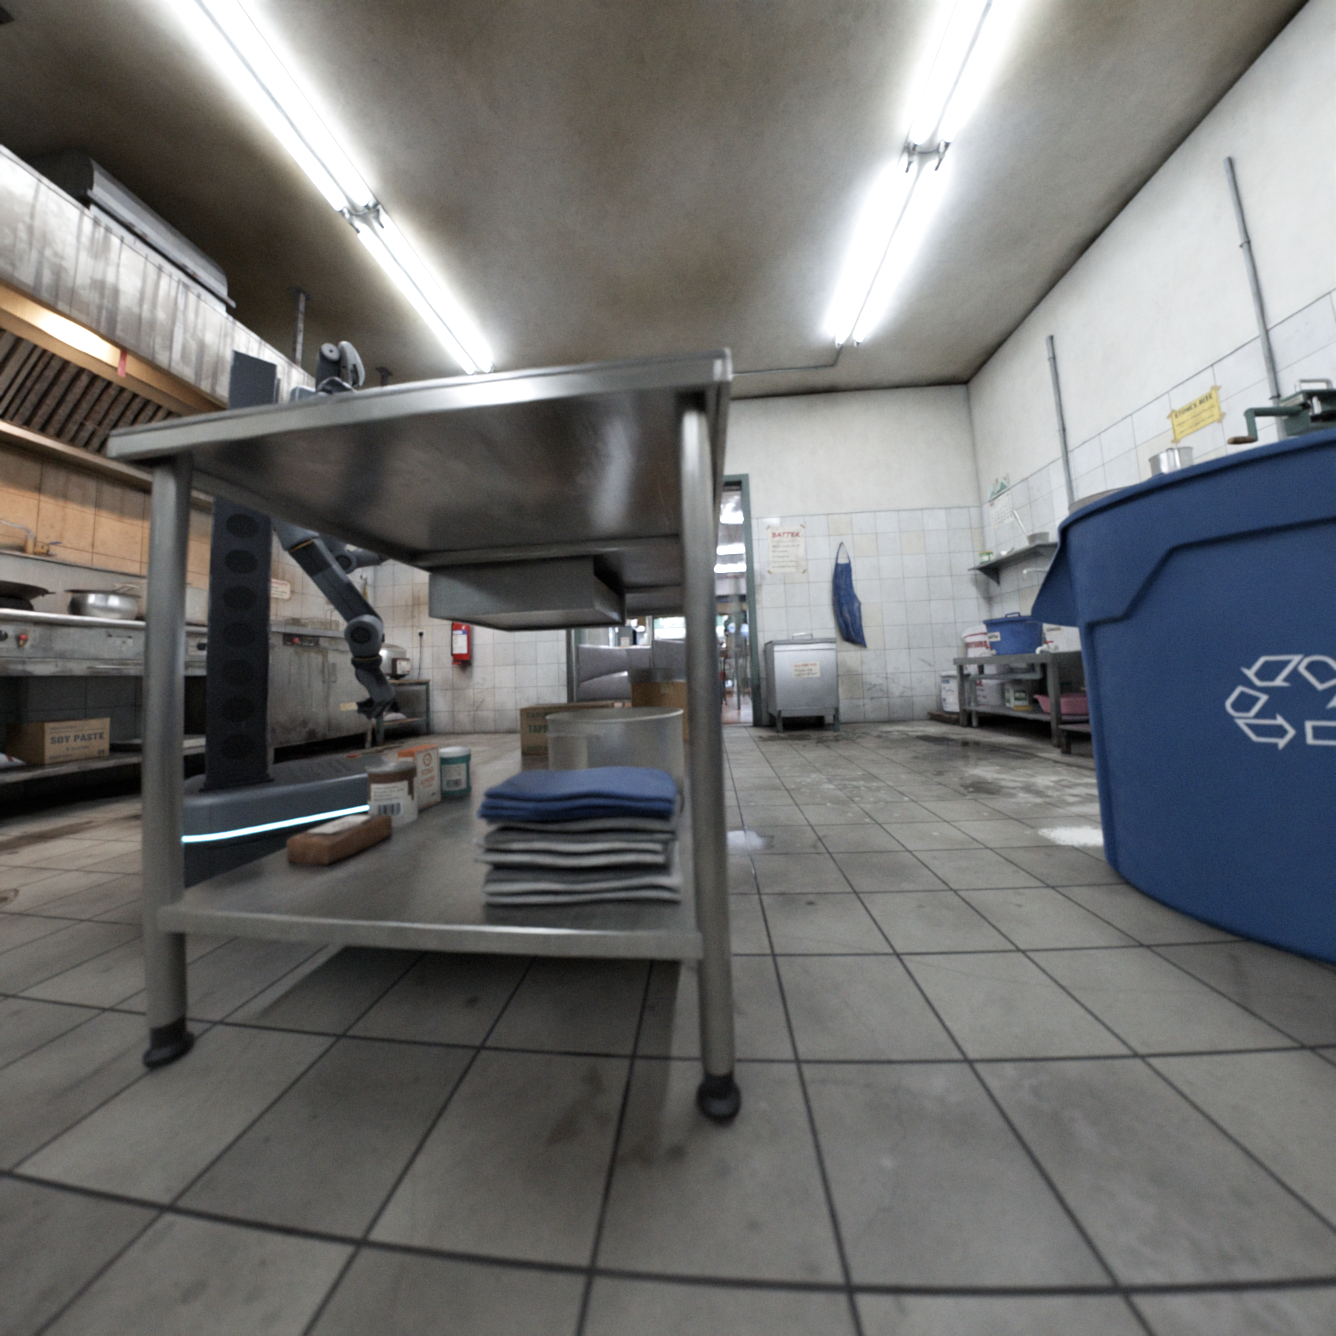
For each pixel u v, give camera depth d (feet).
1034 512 9.659
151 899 1.627
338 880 1.891
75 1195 1.130
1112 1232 1.009
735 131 5.904
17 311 5.015
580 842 1.654
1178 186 6.071
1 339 5.028
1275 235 5.023
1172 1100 1.324
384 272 7.817
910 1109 1.388
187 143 5.537
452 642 12.315
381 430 1.775
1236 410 5.652
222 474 2.041
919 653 11.539
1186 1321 0.836
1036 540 9.060
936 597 11.581
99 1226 1.061
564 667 12.358
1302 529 1.878
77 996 1.951
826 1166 1.232
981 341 10.169
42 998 1.927
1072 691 8.828
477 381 1.527
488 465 2.133
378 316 8.807
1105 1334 0.834
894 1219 1.087
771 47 5.008
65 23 4.265
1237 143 5.282
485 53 4.946
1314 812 1.862
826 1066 1.577
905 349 10.443
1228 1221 0.997
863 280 8.212
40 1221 1.060
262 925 1.587
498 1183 1.213
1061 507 8.880
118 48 4.529
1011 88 5.387
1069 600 3.128
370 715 3.357
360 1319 0.913
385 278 7.943
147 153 5.589
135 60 4.651
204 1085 1.513
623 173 6.410
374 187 6.360
